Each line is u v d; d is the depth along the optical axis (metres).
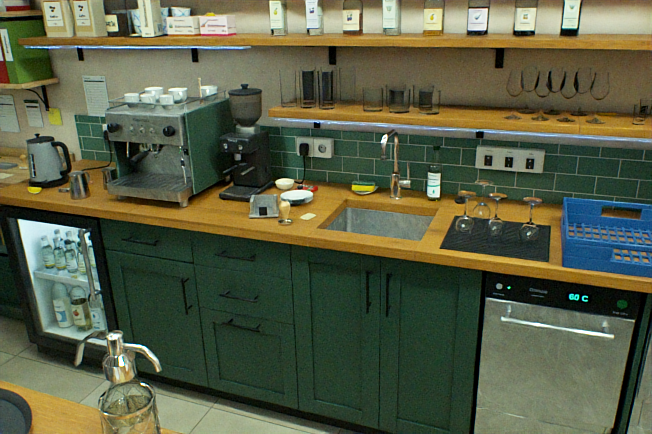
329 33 2.380
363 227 2.458
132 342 2.647
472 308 1.960
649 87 2.057
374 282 2.065
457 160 2.398
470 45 1.965
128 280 2.526
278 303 2.256
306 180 2.689
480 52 2.225
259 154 2.459
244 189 2.483
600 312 1.814
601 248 1.729
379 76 2.402
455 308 1.992
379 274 2.046
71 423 1.183
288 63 2.529
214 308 2.388
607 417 1.935
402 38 2.041
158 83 2.810
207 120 2.433
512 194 2.364
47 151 2.649
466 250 1.916
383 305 2.085
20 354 3.019
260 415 2.541
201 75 2.708
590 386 1.919
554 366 1.941
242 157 2.481
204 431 2.454
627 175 2.178
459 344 2.027
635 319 1.781
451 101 2.331
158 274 2.447
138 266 2.463
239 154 2.410
